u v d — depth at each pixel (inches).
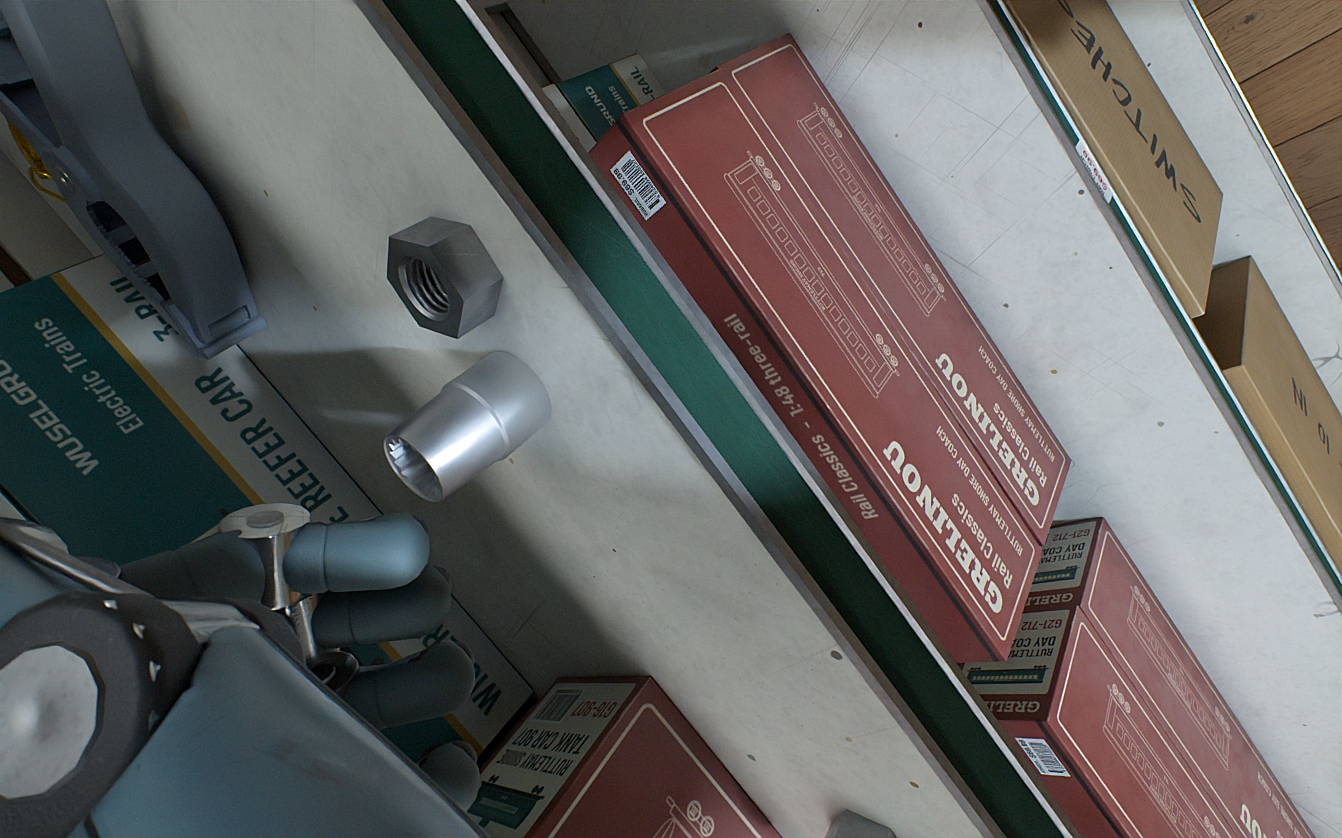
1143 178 23.71
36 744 2.57
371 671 6.03
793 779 11.32
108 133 10.04
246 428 14.03
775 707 10.39
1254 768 25.48
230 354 14.25
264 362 14.16
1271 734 25.48
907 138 21.22
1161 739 22.16
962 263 22.36
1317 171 31.60
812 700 9.73
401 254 8.17
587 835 10.67
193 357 13.85
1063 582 22.98
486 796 12.10
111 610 2.72
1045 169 19.64
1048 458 22.98
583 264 7.88
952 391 20.72
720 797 12.22
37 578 3.21
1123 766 20.40
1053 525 25.76
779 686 10.01
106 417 12.76
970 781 9.18
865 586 9.08
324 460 14.71
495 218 7.91
